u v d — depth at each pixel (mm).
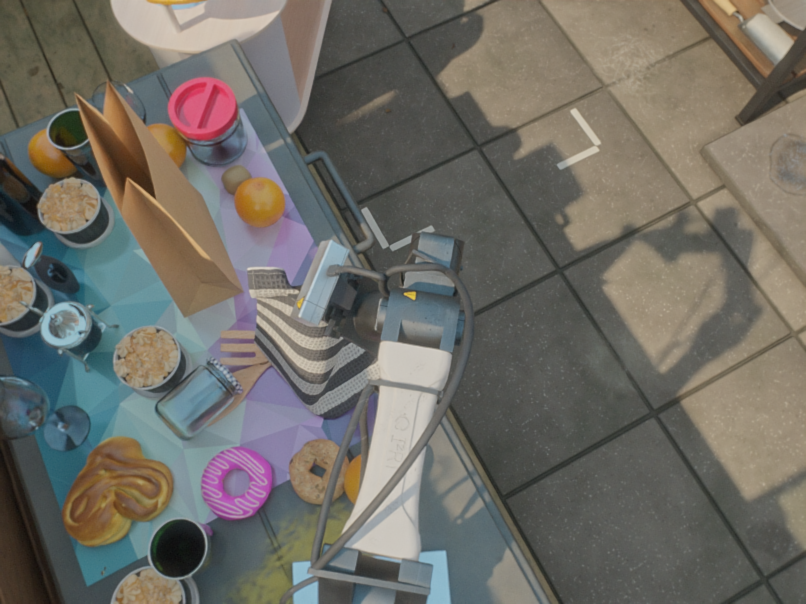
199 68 1286
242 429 1052
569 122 1980
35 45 2088
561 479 1638
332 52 2071
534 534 1596
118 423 1057
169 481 1014
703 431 1674
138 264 1148
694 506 1615
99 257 1153
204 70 1284
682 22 2100
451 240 696
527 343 1754
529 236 1857
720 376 1726
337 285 732
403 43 2081
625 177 1917
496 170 1927
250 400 1068
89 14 2126
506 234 1859
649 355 1740
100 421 1058
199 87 1151
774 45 1853
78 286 1127
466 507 1012
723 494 1623
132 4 1502
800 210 1833
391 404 602
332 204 1894
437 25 2109
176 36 1472
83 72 2052
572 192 1902
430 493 1020
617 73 2037
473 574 981
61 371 1086
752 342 1750
